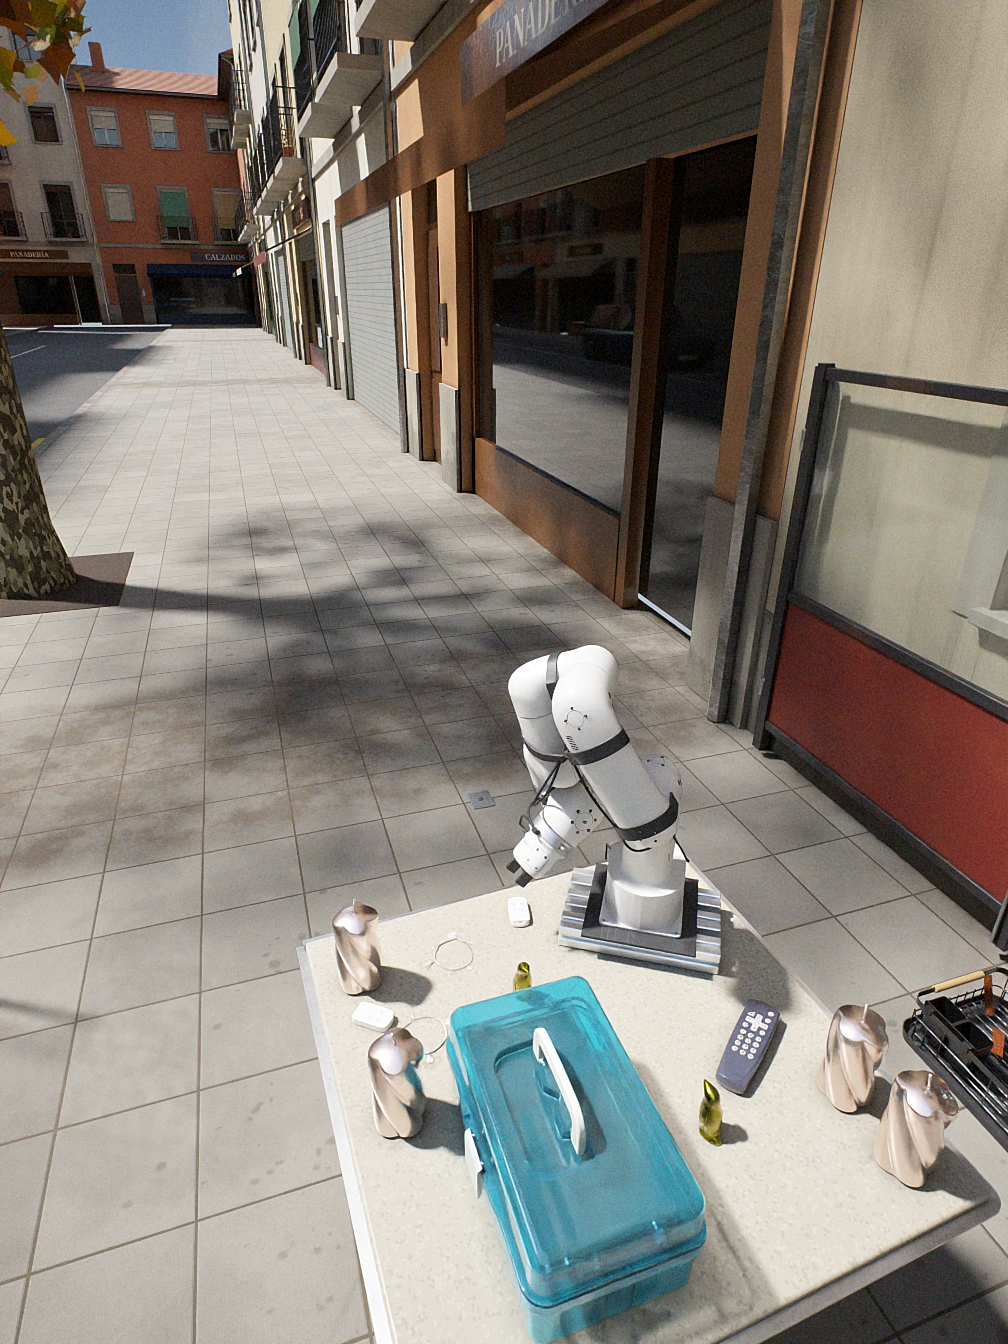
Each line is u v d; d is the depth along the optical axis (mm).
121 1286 1470
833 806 2853
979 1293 1468
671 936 1227
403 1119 961
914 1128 896
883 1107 1025
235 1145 1713
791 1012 1159
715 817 2790
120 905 2376
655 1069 1073
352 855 2592
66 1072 1870
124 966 2163
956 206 2096
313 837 2675
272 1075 1866
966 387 2043
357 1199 927
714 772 3050
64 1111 1782
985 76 1972
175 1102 1803
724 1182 938
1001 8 1911
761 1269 854
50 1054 1914
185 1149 1705
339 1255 1520
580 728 1023
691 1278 846
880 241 2347
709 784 2976
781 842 2665
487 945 1274
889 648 2415
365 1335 1404
